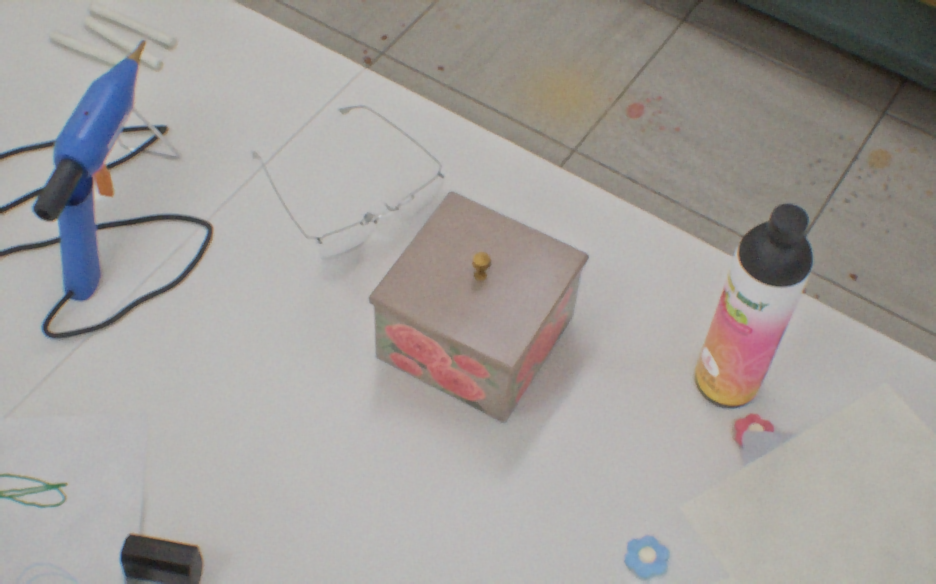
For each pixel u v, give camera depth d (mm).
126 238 1075
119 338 1014
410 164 1133
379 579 899
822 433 978
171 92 1179
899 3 2341
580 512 935
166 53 1210
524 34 2550
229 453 955
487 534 922
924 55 2259
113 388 986
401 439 967
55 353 1004
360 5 2588
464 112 2415
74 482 936
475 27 2558
